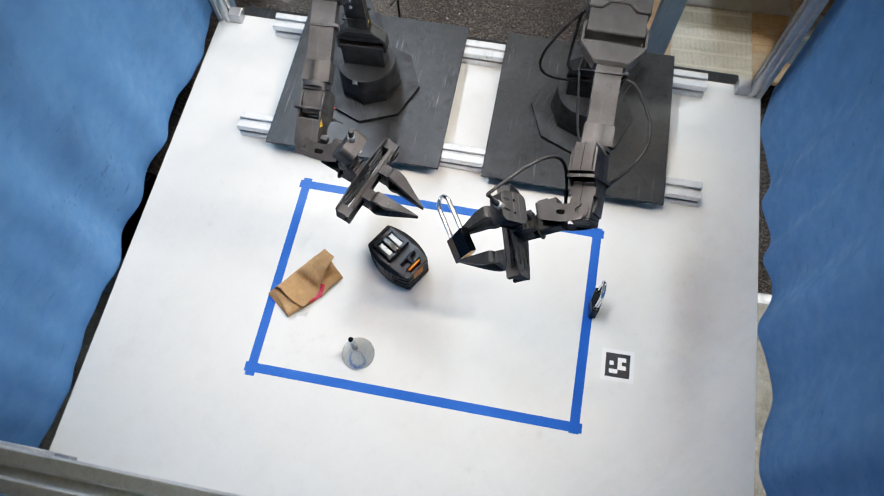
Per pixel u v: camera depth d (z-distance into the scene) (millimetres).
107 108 1314
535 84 1512
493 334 1342
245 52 1619
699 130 1512
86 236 1290
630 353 1322
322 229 1437
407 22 1585
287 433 1276
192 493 445
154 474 1252
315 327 1355
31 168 1136
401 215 1109
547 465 1246
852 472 942
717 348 1323
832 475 993
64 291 1270
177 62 1522
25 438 1231
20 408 1191
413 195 1103
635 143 1449
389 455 1258
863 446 916
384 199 1084
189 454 1265
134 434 1281
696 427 1266
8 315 1133
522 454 1254
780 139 1414
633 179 1416
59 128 1174
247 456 1262
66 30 1150
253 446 1268
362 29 1341
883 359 936
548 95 1489
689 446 1254
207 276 1401
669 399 1287
